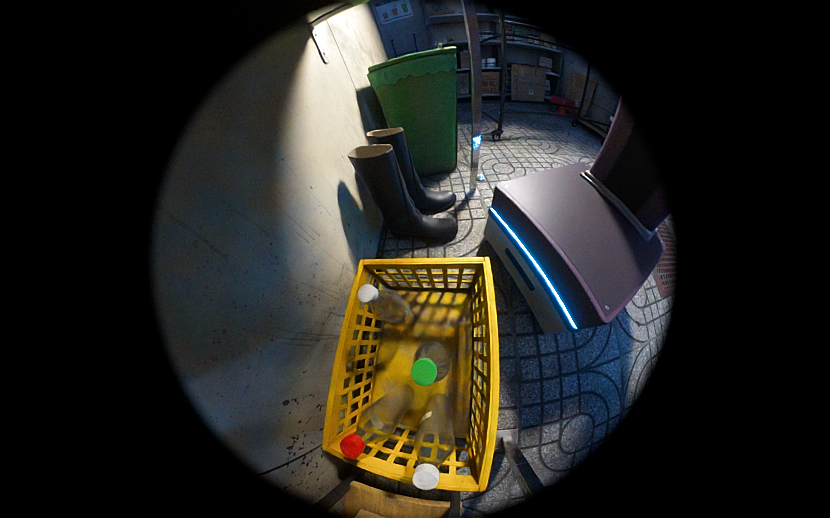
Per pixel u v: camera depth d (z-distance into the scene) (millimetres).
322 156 314
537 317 339
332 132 339
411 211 499
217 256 124
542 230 254
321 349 286
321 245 320
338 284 369
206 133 79
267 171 188
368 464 160
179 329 64
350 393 285
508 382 316
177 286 71
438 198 641
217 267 123
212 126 83
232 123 110
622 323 262
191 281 89
